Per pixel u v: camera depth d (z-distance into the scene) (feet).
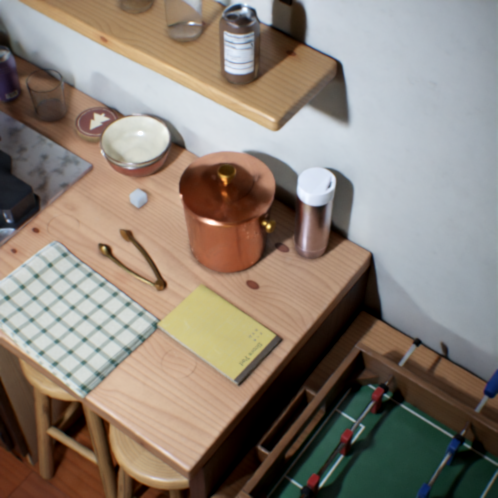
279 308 5.745
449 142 4.963
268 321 5.682
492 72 4.476
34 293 5.766
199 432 5.200
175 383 5.397
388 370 5.763
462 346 6.114
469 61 4.519
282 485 5.507
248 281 5.873
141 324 5.622
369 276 6.250
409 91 4.899
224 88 4.881
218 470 5.507
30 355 5.498
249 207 5.481
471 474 5.568
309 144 5.718
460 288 5.725
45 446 7.708
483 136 4.783
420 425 5.771
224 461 5.520
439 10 4.430
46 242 6.051
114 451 6.203
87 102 6.904
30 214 6.115
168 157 6.555
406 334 6.433
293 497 5.460
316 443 5.683
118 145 6.480
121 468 6.748
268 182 5.617
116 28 5.185
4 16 6.987
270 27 5.219
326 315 5.838
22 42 7.075
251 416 5.534
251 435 5.738
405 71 4.824
